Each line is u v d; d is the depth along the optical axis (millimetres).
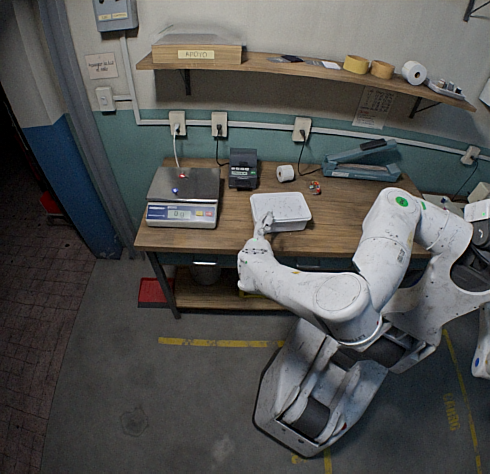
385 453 1129
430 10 728
